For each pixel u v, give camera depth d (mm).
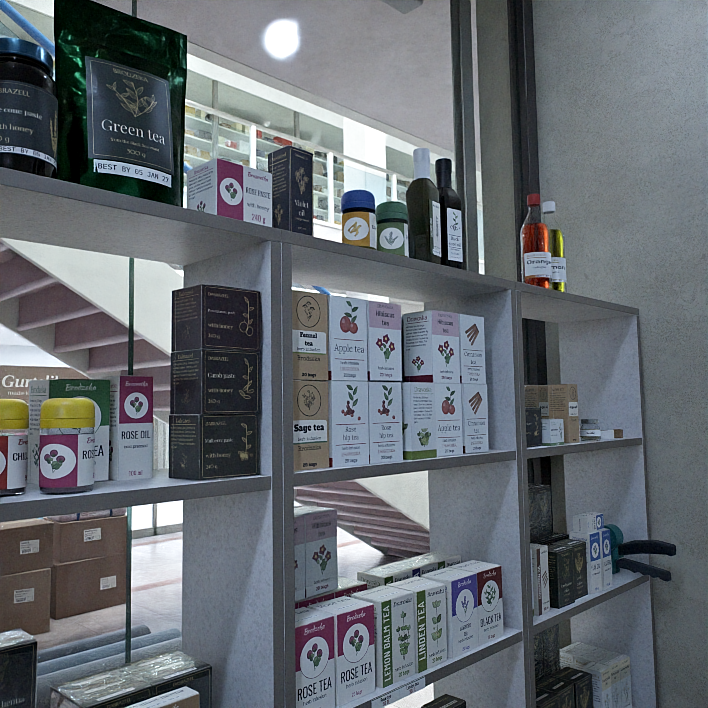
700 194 1682
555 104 1972
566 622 1876
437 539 1413
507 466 1305
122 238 883
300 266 1074
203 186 889
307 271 1114
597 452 1786
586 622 1786
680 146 1721
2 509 650
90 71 811
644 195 1779
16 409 711
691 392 1675
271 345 893
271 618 866
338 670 960
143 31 877
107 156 797
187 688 817
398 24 2588
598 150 1873
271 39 2679
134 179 811
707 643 1625
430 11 2507
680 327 1701
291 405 909
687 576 1663
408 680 1044
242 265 945
